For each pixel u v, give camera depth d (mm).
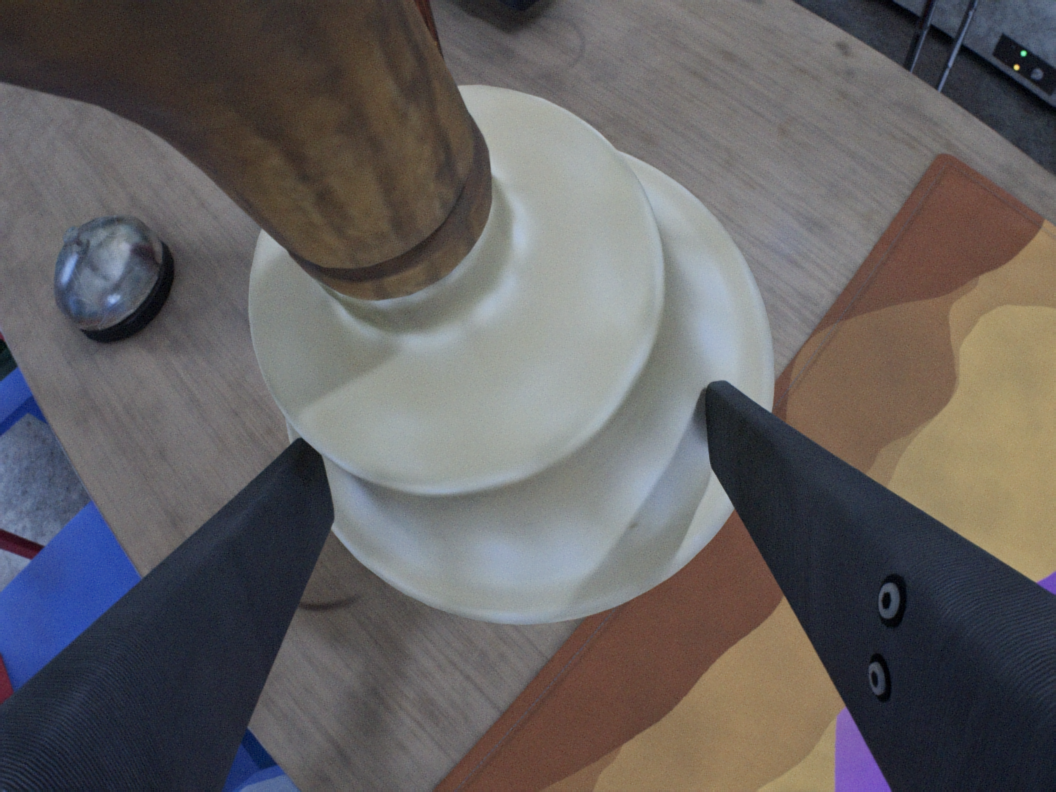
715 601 377
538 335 69
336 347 70
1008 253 436
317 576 403
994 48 1551
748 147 484
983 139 475
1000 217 447
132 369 464
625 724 358
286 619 81
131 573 906
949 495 384
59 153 556
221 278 483
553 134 74
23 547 1109
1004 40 1507
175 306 479
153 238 465
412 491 75
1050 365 405
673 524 111
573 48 533
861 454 398
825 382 416
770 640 367
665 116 500
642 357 73
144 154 539
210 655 61
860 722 54
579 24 543
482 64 534
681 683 363
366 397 71
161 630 54
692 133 492
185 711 54
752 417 84
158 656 53
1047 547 366
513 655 378
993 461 388
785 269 447
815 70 508
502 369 69
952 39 1688
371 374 70
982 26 1532
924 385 409
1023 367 407
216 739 58
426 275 54
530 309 68
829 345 424
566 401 71
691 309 100
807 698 354
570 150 74
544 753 356
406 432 71
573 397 71
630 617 378
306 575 90
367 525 115
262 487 83
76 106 578
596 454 81
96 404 457
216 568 66
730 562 384
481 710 369
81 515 935
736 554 385
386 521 109
